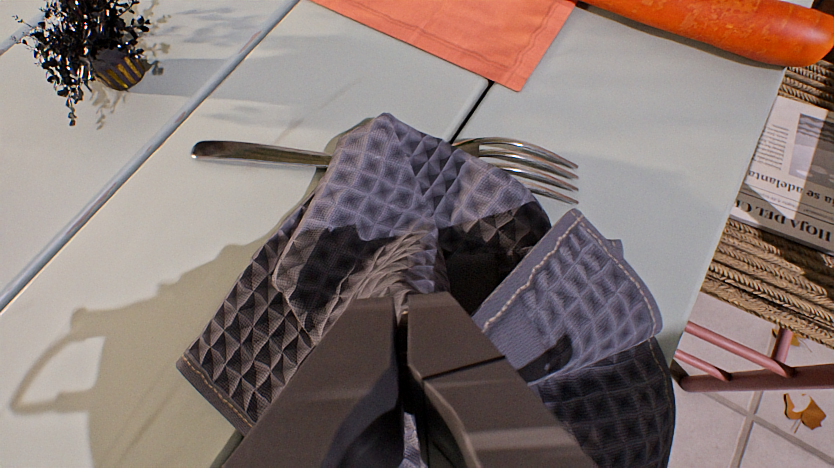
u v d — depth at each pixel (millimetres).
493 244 177
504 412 63
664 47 235
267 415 67
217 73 245
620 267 152
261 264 184
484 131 220
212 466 167
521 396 65
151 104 238
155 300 194
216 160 221
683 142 212
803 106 556
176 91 240
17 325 193
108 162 224
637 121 218
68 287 199
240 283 183
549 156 200
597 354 143
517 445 58
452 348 76
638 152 211
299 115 230
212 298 193
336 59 244
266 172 217
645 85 226
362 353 77
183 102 237
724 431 811
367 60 242
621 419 155
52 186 220
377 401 72
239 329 178
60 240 210
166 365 183
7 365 186
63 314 194
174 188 216
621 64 232
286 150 215
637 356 169
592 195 203
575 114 221
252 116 231
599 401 156
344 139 189
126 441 172
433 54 240
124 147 228
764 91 221
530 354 117
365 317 86
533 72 233
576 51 237
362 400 68
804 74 590
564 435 59
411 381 75
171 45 254
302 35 252
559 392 158
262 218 207
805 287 482
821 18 203
